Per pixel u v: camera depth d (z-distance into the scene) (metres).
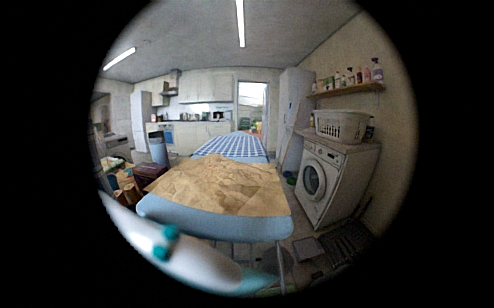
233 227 0.145
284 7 0.692
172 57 1.596
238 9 0.726
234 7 0.722
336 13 0.552
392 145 0.433
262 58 2.081
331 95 1.213
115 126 1.646
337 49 0.939
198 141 2.251
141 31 0.609
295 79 1.587
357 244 0.344
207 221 0.149
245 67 2.527
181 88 2.220
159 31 0.782
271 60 2.150
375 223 0.386
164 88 2.217
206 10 0.703
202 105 2.637
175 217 0.138
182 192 0.213
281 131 2.000
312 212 0.794
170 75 2.177
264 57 2.029
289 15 0.806
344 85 0.872
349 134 0.584
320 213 0.678
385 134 0.509
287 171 1.817
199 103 2.620
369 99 0.663
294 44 1.427
